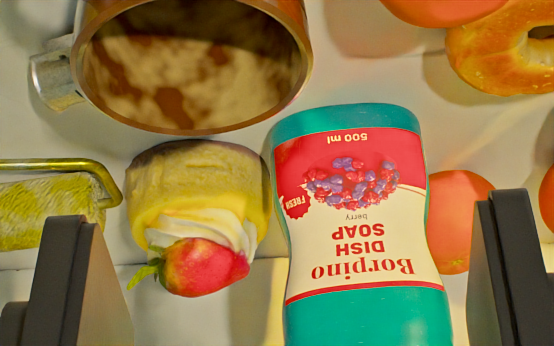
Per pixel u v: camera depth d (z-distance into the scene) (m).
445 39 0.445
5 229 0.529
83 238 0.140
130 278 0.639
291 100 0.349
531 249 0.130
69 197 0.524
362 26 0.456
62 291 0.133
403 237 0.469
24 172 0.544
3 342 0.138
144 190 0.522
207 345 0.616
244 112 0.362
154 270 0.537
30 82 0.476
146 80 0.367
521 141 0.548
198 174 0.514
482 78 0.453
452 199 0.540
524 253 0.130
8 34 0.445
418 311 0.446
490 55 0.438
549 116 0.529
